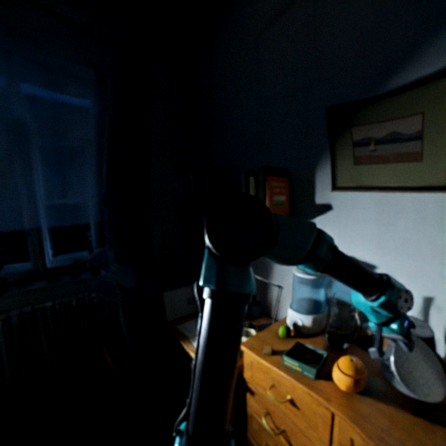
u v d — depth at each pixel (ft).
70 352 4.539
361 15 2.157
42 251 4.657
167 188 6.704
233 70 4.288
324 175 2.998
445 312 1.853
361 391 1.582
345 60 2.372
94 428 3.519
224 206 1.019
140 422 3.591
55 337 4.297
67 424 3.614
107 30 4.724
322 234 1.116
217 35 4.613
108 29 4.720
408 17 1.856
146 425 3.539
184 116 6.413
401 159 2.033
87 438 3.386
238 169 4.549
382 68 2.058
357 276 1.120
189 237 6.790
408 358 1.325
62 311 4.584
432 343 1.532
